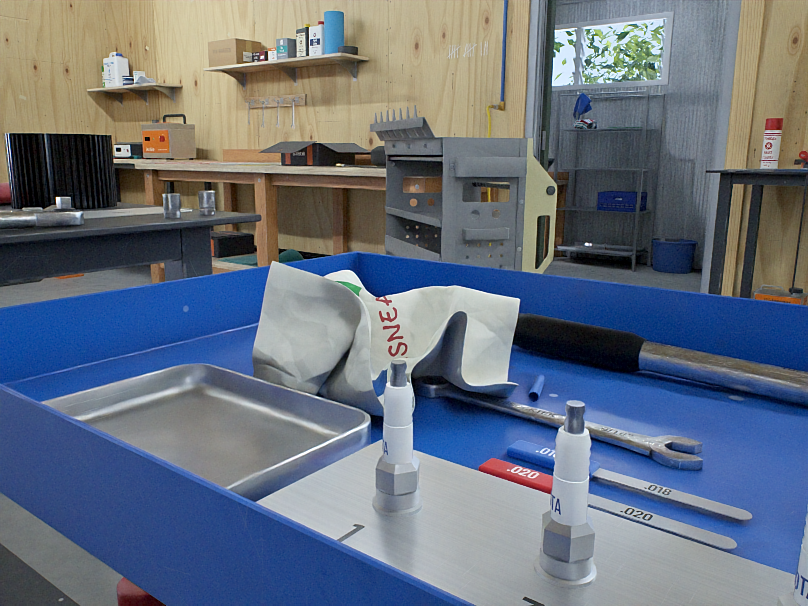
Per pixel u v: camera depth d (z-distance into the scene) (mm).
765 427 425
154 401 451
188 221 707
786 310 518
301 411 419
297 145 3859
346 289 420
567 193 6632
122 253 696
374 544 240
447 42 3863
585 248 6157
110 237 684
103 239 679
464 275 691
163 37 5432
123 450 259
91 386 491
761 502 333
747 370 473
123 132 5990
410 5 3974
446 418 436
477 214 2923
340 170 3498
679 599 212
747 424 430
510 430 418
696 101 5793
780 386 460
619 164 6278
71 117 5754
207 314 623
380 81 4194
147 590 265
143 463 251
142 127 5152
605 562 231
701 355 494
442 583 219
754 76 2945
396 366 253
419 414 442
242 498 219
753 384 470
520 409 435
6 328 488
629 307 592
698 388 496
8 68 5324
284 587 211
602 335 533
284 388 426
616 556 234
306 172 3649
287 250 4450
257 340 433
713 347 554
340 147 3896
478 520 257
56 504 304
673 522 307
